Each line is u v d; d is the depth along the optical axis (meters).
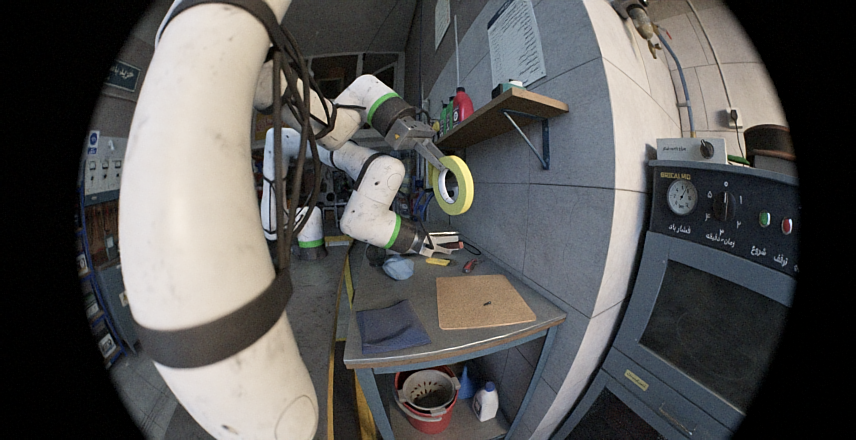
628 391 0.310
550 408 0.450
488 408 0.625
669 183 0.281
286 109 0.299
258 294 0.087
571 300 0.441
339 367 0.884
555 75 0.412
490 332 0.411
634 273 0.409
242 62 0.064
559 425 0.551
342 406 0.650
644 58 0.313
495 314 0.472
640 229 0.380
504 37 0.565
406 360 0.351
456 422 0.652
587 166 0.383
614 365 0.387
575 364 0.410
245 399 0.057
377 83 0.433
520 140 0.613
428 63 1.735
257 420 0.058
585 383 0.479
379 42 3.337
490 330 0.418
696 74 0.256
